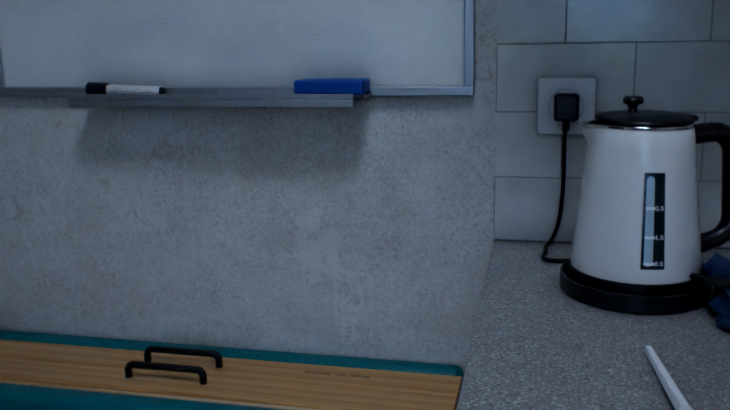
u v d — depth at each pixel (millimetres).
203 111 1279
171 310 1372
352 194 1253
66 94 1306
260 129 1264
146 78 1271
